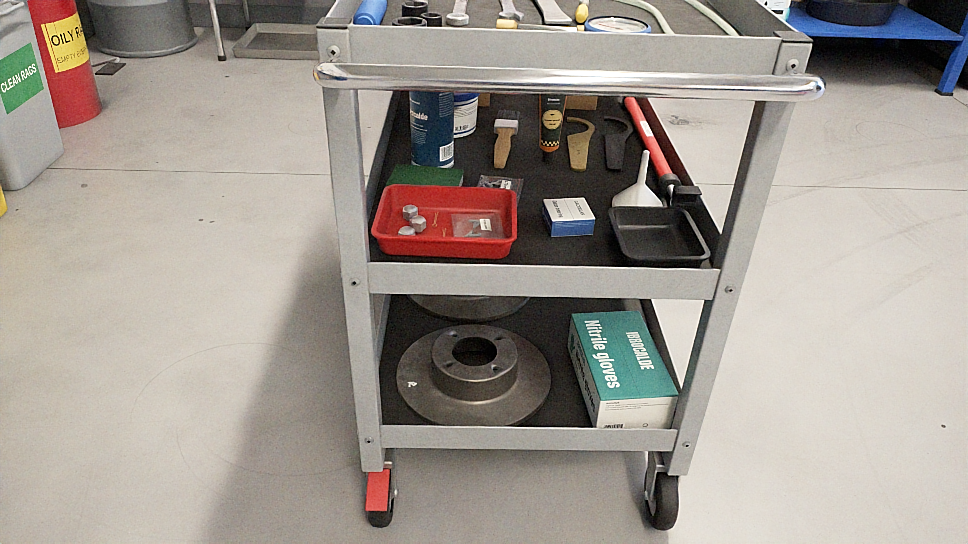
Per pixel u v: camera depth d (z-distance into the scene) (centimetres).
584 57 66.8
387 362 110.9
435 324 119.0
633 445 97.3
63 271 157.3
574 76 59.0
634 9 88.7
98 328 141.7
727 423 125.9
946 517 110.8
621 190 104.8
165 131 220.3
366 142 218.4
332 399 127.6
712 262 89.5
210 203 184.3
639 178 97.8
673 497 101.7
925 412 129.8
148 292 152.0
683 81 59.3
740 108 252.4
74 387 128.0
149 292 152.0
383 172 107.0
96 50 281.7
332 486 111.9
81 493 109.3
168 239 169.5
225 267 160.6
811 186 203.9
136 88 249.3
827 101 261.2
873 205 195.4
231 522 105.9
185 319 144.9
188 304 149.0
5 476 111.4
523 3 89.4
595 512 109.5
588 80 59.1
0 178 183.6
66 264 159.6
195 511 107.3
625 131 122.9
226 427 121.3
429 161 106.4
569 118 125.6
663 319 150.1
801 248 175.5
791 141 229.8
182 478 112.3
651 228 95.3
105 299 149.5
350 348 86.3
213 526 105.3
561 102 106.5
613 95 60.0
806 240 178.8
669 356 108.6
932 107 259.7
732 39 66.0
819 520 109.6
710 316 84.3
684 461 98.7
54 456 115.0
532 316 121.7
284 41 298.3
